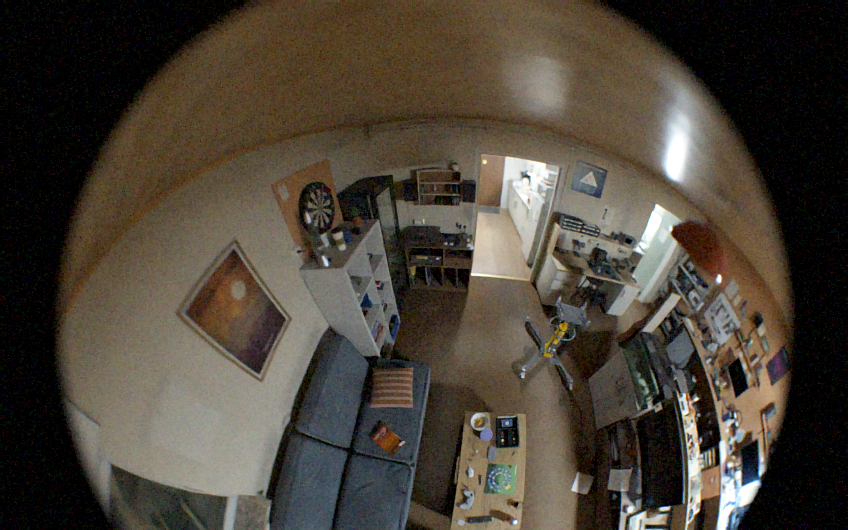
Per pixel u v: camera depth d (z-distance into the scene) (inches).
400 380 70.14
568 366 89.96
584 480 55.59
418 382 74.19
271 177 34.10
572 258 97.04
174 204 13.57
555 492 55.80
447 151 76.83
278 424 46.11
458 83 14.67
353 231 60.68
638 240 80.46
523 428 60.11
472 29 3.04
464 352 99.91
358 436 62.48
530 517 51.44
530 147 66.44
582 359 91.29
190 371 21.91
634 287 84.26
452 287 123.35
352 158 66.71
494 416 63.90
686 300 67.94
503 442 58.00
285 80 5.82
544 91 11.58
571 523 45.18
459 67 9.30
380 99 21.91
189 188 15.30
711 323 48.42
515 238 166.10
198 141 6.59
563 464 62.43
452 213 103.01
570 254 99.56
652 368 42.27
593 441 65.29
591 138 38.36
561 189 77.99
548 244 101.28
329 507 45.62
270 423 43.06
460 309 117.00
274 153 31.67
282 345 49.27
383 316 87.47
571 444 66.95
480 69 9.27
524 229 145.83
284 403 49.49
